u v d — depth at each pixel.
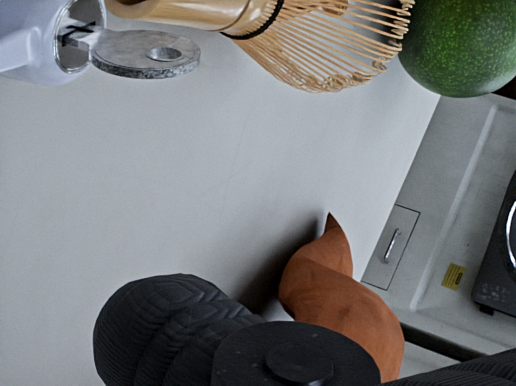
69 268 0.280
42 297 0.271
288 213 0.428
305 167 0.430
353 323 0.376
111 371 0.086
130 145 0.289
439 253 2.316
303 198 0.440
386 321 0.392
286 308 0.405
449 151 2.405
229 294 0.396
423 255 2.310
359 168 0.502
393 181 0.571
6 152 0.236
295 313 0.391
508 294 2.182
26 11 0.192
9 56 0.188
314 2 0.271
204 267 0.366
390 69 0.498
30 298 0.266
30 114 0.240
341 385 0.077
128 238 0.306
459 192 2.359
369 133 0.499
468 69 0.445
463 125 2.425
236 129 0.353
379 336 0.384
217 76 0.326
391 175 0.562
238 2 0.252
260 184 0.389
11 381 0.269
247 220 0.389
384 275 2.314
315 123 0.424
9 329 0.261
